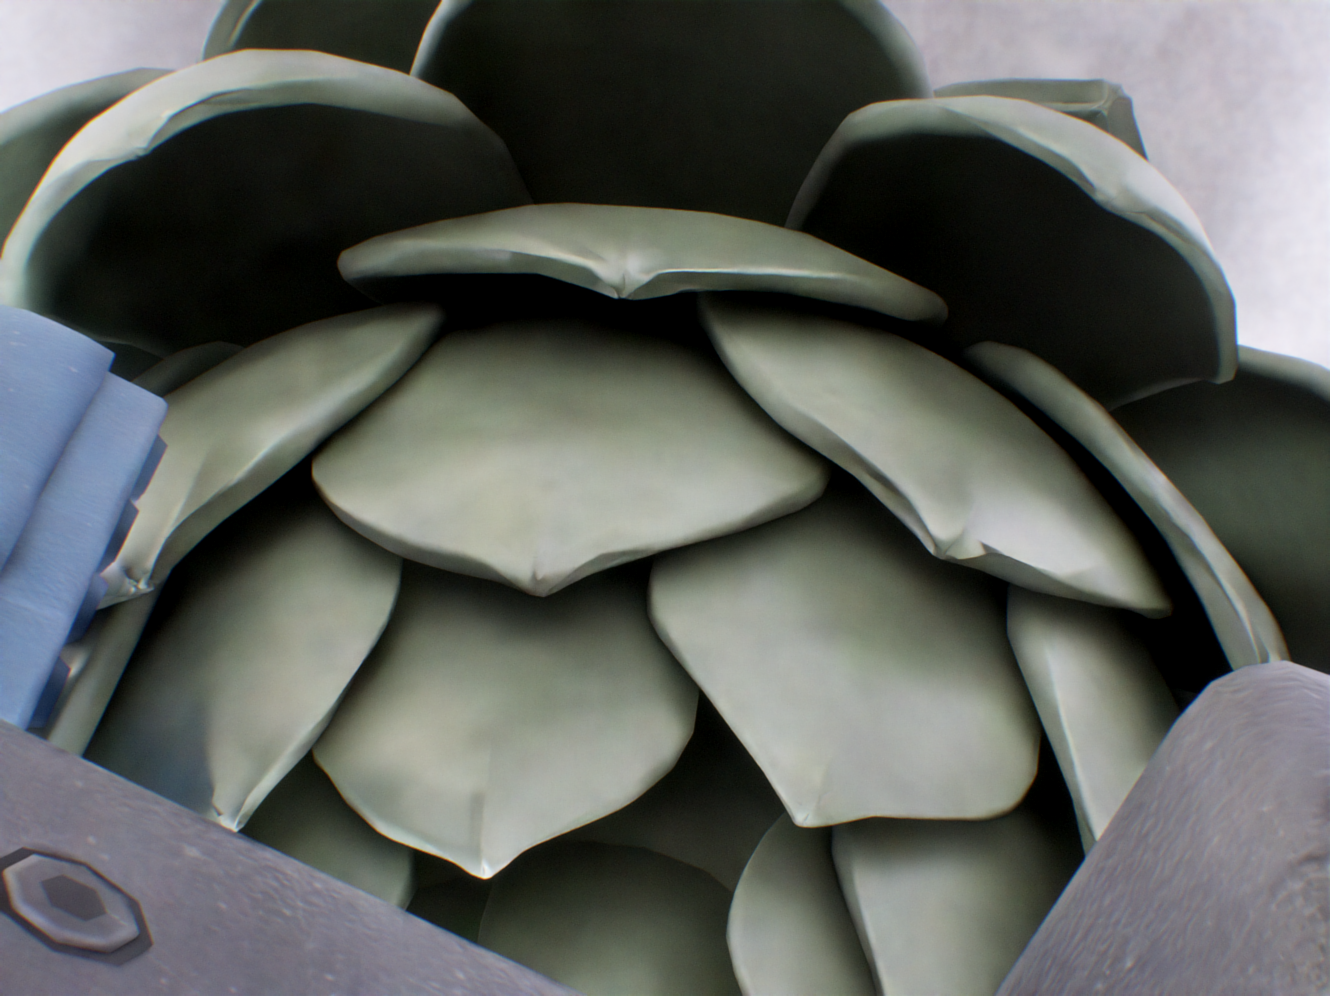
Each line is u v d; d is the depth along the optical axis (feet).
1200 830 0.231
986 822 0.483
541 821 0.436
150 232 0.617
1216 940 0.219
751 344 0.525
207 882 0.267
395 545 0.475
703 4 0.639
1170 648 0.646
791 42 0.647
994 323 0.684
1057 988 0.243
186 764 0.460
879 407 0.515
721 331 0.529
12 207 0.640
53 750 0.274
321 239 0.673
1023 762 0.485
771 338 0.533
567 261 0.518
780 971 0.440
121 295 0.619
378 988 0.266
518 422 0.499
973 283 0.676
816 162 0.626
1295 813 0.221
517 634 0.473
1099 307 0.643
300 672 0.467
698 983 0.450
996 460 0.516
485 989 0.277
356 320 0.566
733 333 0.529
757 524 0.491
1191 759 0.240
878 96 0.652
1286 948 0.208
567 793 0.441
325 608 0.482
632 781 0.445
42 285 0.574
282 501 0.529
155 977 0.249
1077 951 0.243
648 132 0.697
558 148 0.697
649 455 0.491
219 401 0.526
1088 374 0.660
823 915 0.452
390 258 0.559
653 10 0.645
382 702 0.465
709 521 0.476
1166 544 0.549
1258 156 0.800
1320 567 0.685
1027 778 0.483
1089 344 0.655
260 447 0.499
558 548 0.460
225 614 0.493
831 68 0.650
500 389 0.519
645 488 0.480
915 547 0.518
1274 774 0.227
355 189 0.657
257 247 0.660
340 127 0.622
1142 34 0.795
